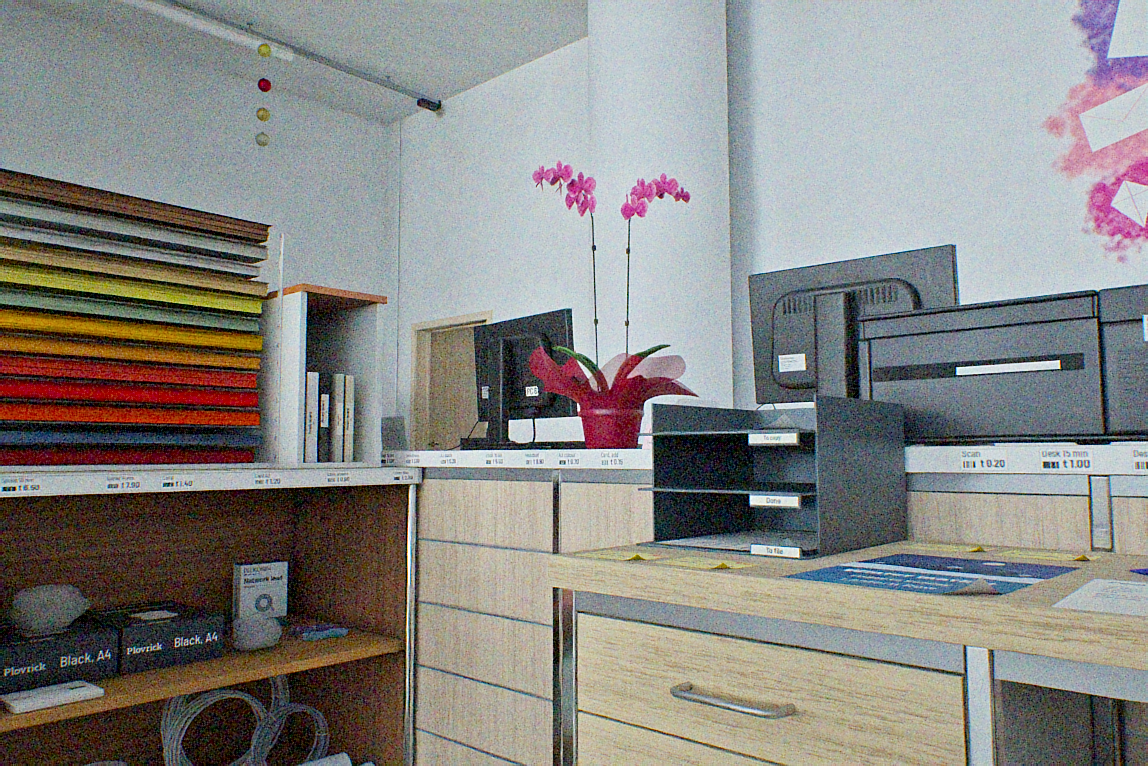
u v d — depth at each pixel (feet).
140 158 22.224
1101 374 3.846
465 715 6.565
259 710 7.150
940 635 2.531
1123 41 13.842
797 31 17.903
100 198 5.833
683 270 16.563
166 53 22.874
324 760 7.010
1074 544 3.848
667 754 3.221
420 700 6.947
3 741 6.453
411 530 7.001
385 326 27.404
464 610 6.639
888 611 2.640
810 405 17.207
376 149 27.653
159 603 6.964
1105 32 14.025
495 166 24.206
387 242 27.601
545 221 22.700
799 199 17.643
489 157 24.406
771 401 6.268
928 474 4.304
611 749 3.405
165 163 22.687
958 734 2.524
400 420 8.625
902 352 4.456
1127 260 13.630
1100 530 3.777
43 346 5.523
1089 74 14.148
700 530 4.377
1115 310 3.816
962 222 15.398
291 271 25.192
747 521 4.725
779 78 18.130
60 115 20.896
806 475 4.593
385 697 7.149
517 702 6.191
